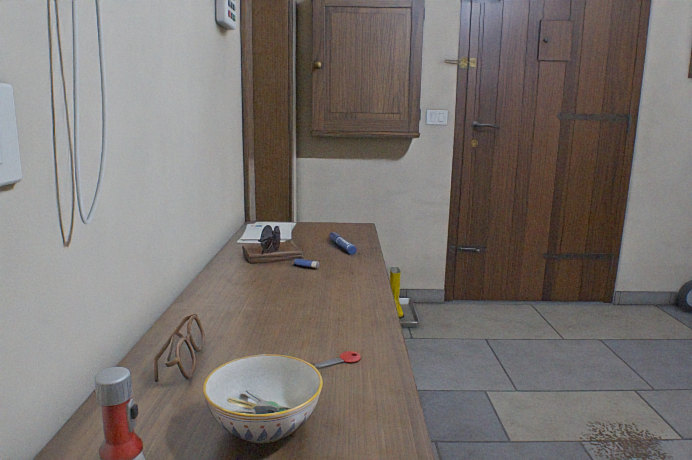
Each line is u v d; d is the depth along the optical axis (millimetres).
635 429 1810
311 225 1353
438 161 2861
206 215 1010
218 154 1097
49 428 463
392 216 2935
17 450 413
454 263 3010
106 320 582
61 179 482
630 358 2358
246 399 508
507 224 2953
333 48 2518
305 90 2778
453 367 2272
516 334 2622
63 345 489
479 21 2698
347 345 660
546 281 3031
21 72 414
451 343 2512
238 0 1257
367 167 2872
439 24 2692
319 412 510
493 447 1718
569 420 1871
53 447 443
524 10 2682
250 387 516
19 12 407
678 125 2800
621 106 2792
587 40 2713
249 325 717
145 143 690
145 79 684
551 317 2846
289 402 507
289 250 1041
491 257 2999
